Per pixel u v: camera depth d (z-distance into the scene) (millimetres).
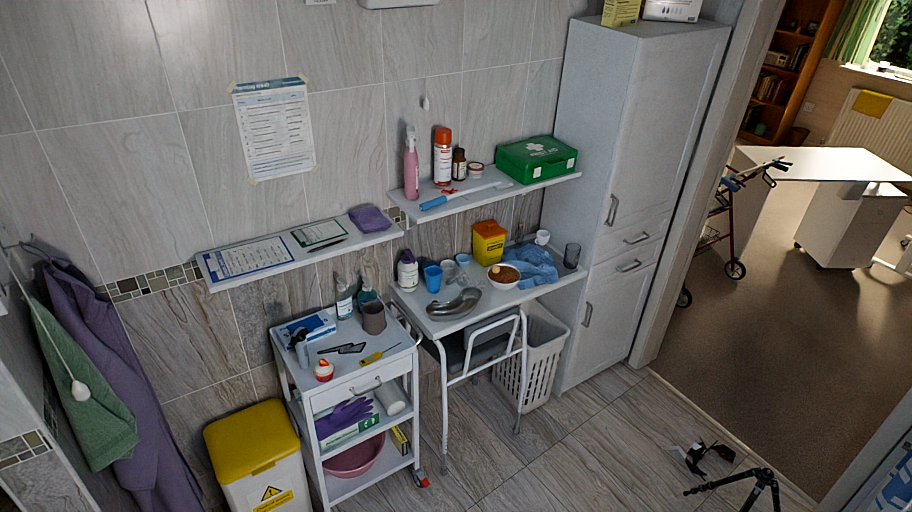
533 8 1859
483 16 1763
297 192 1704
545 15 1903
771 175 3372
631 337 2864
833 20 5096
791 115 5613
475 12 1738
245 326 1852
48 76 1211
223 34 1362
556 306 2552
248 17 1375
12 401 1059
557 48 2013
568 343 2559
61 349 1224
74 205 1369
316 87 1566
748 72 2057
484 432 2576
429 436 2542
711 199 2423
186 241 1581
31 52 1174
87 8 1189
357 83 1632
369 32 1573
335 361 1813
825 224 3764
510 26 1843
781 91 5597
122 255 1498
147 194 1454
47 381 1255
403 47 1658
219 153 1506
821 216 3803
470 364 2130
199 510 1892
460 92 1864
